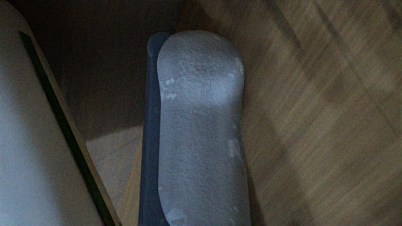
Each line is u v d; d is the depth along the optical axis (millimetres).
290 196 217
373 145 167
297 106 194
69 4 209
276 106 206
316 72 179
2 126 154
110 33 239
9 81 161
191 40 87
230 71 84
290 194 217
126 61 265
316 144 192
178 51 85
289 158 209
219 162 77
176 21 254
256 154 230
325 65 174
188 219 71
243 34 209
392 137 159
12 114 156
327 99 179
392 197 167
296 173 209
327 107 180
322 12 168
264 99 211
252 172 238
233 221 73
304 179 205
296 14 179
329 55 171
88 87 268
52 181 152
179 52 85
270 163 223
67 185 154
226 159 77
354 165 178
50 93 171
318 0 167
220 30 223
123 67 268
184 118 79
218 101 82
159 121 80
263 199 237
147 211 73
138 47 259
